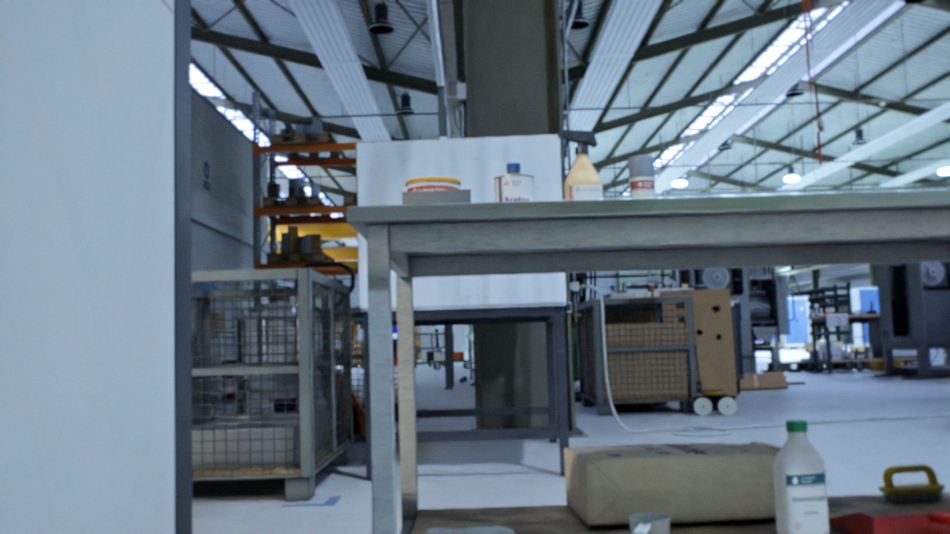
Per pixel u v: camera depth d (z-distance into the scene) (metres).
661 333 7.391
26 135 0.632
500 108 6.159
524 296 4.161
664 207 1.565
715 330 9.194
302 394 3.667
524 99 6.165
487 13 6.216
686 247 2.169
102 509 0.741
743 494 1.862
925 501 2.054
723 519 1.859
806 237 1.599
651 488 1.858
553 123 6.150
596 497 1.854
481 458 4.852
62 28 0.694
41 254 0.649
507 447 5.326
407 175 4.238
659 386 7.381
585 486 1.864
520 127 6.148
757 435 5.547
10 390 0.600
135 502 0.814
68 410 0.685
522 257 2.198
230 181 13.035
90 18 0.746
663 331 7.401
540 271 2.195
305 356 3.680
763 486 1.867
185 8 1.004
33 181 0.640
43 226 0.653
